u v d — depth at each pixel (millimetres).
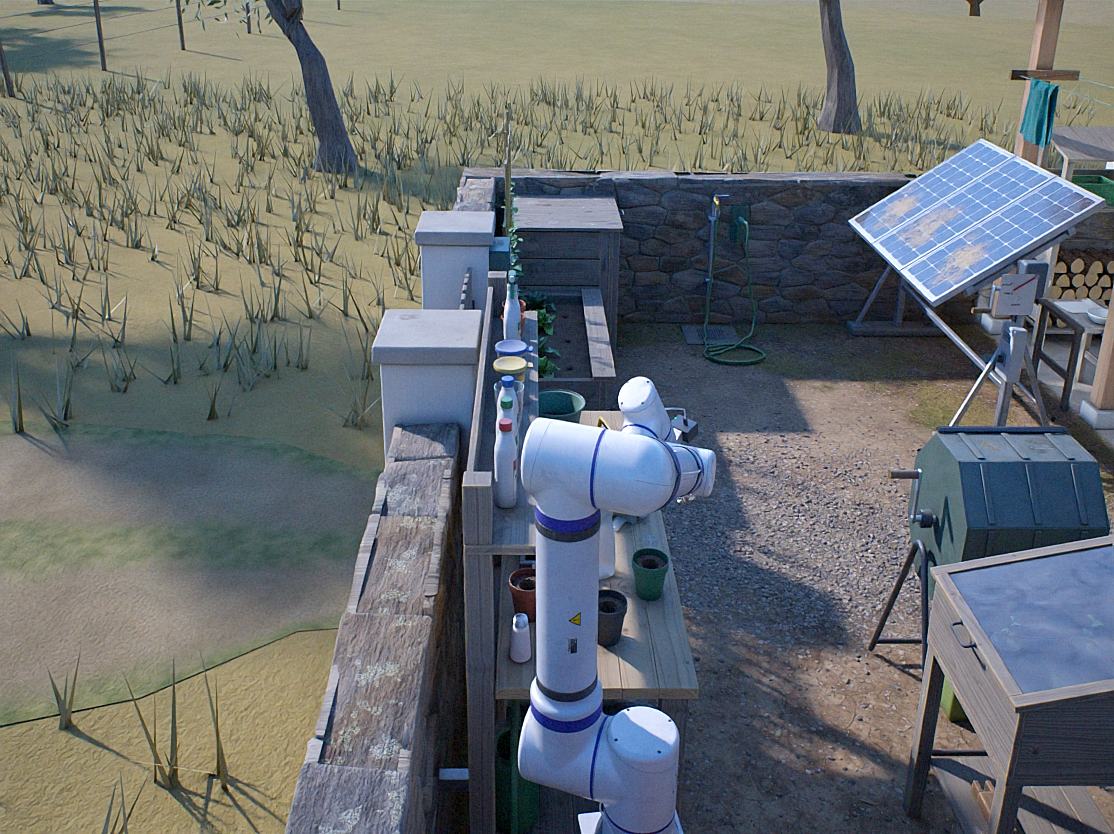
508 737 3145
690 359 7084
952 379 6837
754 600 4581
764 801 3545
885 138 13034
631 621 2874
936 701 3325
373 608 2752
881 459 5804
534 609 2841
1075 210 5628
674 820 2213
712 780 3627
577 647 2072
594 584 2049
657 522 3346
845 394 6595
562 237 6609
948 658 3134
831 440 6011
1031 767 2738
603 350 5721
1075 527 3431
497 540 2496
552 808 3091
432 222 5109
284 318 7675
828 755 3742
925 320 7730
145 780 3279
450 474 3410
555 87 16820
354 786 2177
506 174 5346
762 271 7594
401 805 2139
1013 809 2793
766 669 4168
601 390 5436
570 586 2015
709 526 5131
